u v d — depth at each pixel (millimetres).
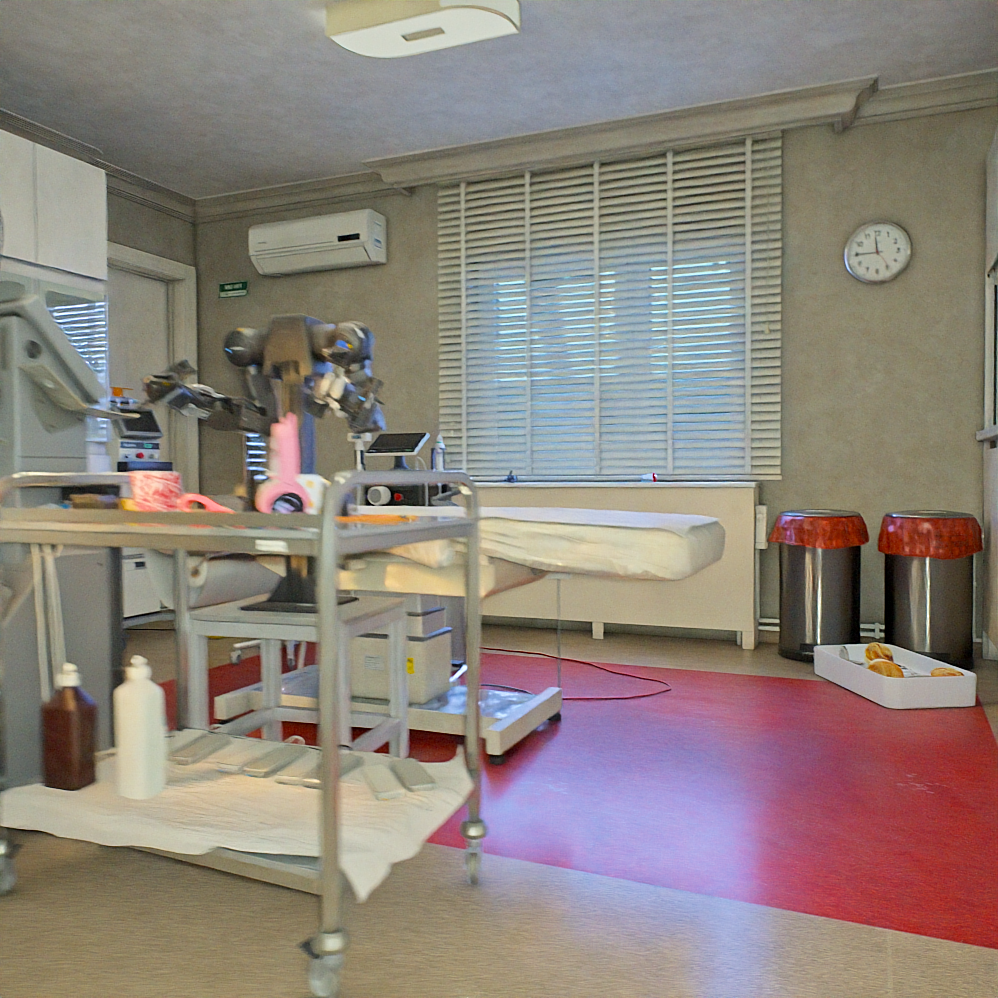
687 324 4318
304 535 1357
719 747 2652
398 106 4118
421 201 4962
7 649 1935
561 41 3509
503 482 4811
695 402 4315
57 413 2141
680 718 2969
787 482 4233
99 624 2139
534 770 2455
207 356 5583
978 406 3909
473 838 1773
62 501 2150
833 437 4147
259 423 2390
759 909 1665
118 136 4462
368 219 4879
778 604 4264
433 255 4941
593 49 3577
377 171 4880
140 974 1459
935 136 3948
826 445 4160
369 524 1520
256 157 4767
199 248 5585
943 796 2240
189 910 1673
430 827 1585
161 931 1596
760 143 4173
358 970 1467
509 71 3767
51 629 2028
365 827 1475
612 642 4318
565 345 4582
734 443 4251
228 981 1437
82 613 2098
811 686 3404
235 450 5516
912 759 2531
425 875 1814
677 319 4360
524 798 2243
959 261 3923
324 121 4288
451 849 1939
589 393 4539
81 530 1575
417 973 1457
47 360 2121
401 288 5026
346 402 2119
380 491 4414
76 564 2083
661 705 3137
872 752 2596
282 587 2362
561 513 2607
